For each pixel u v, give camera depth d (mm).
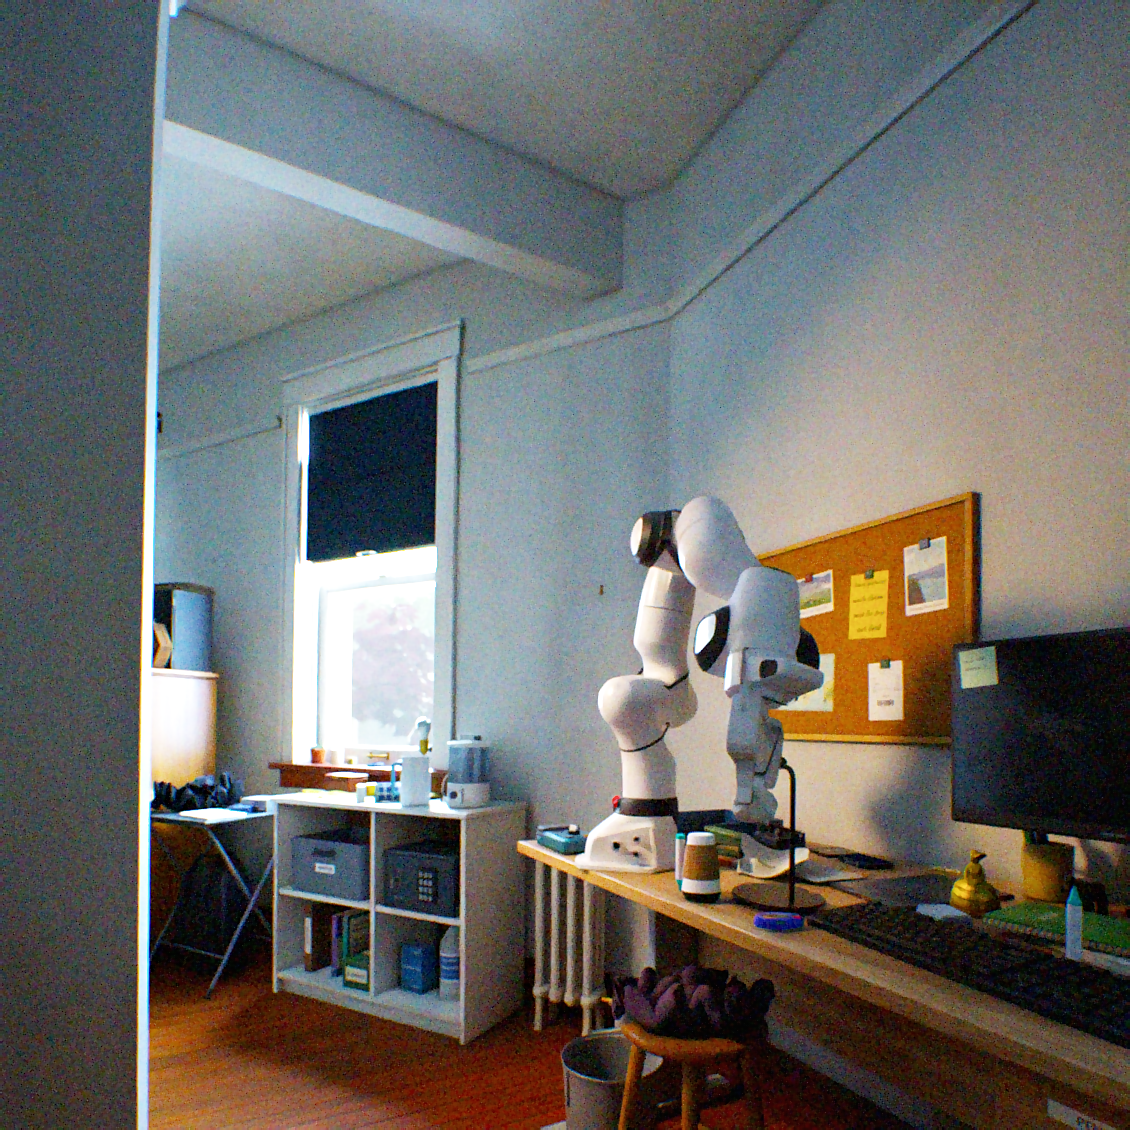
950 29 1425
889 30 1559
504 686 2609
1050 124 1251
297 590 3112
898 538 1516
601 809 2421
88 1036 1086
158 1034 2242
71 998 1075
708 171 2146
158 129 1196
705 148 2160
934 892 1159
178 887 2955
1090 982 728
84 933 1084
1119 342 1153
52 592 1064
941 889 1181
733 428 2030
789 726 1802
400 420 2873
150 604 1244
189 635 3036
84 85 1079
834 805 1685
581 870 1394
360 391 2966
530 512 2565
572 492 2486
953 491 1416
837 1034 1441
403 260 2730
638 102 2021
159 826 2881
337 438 3039
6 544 1036
